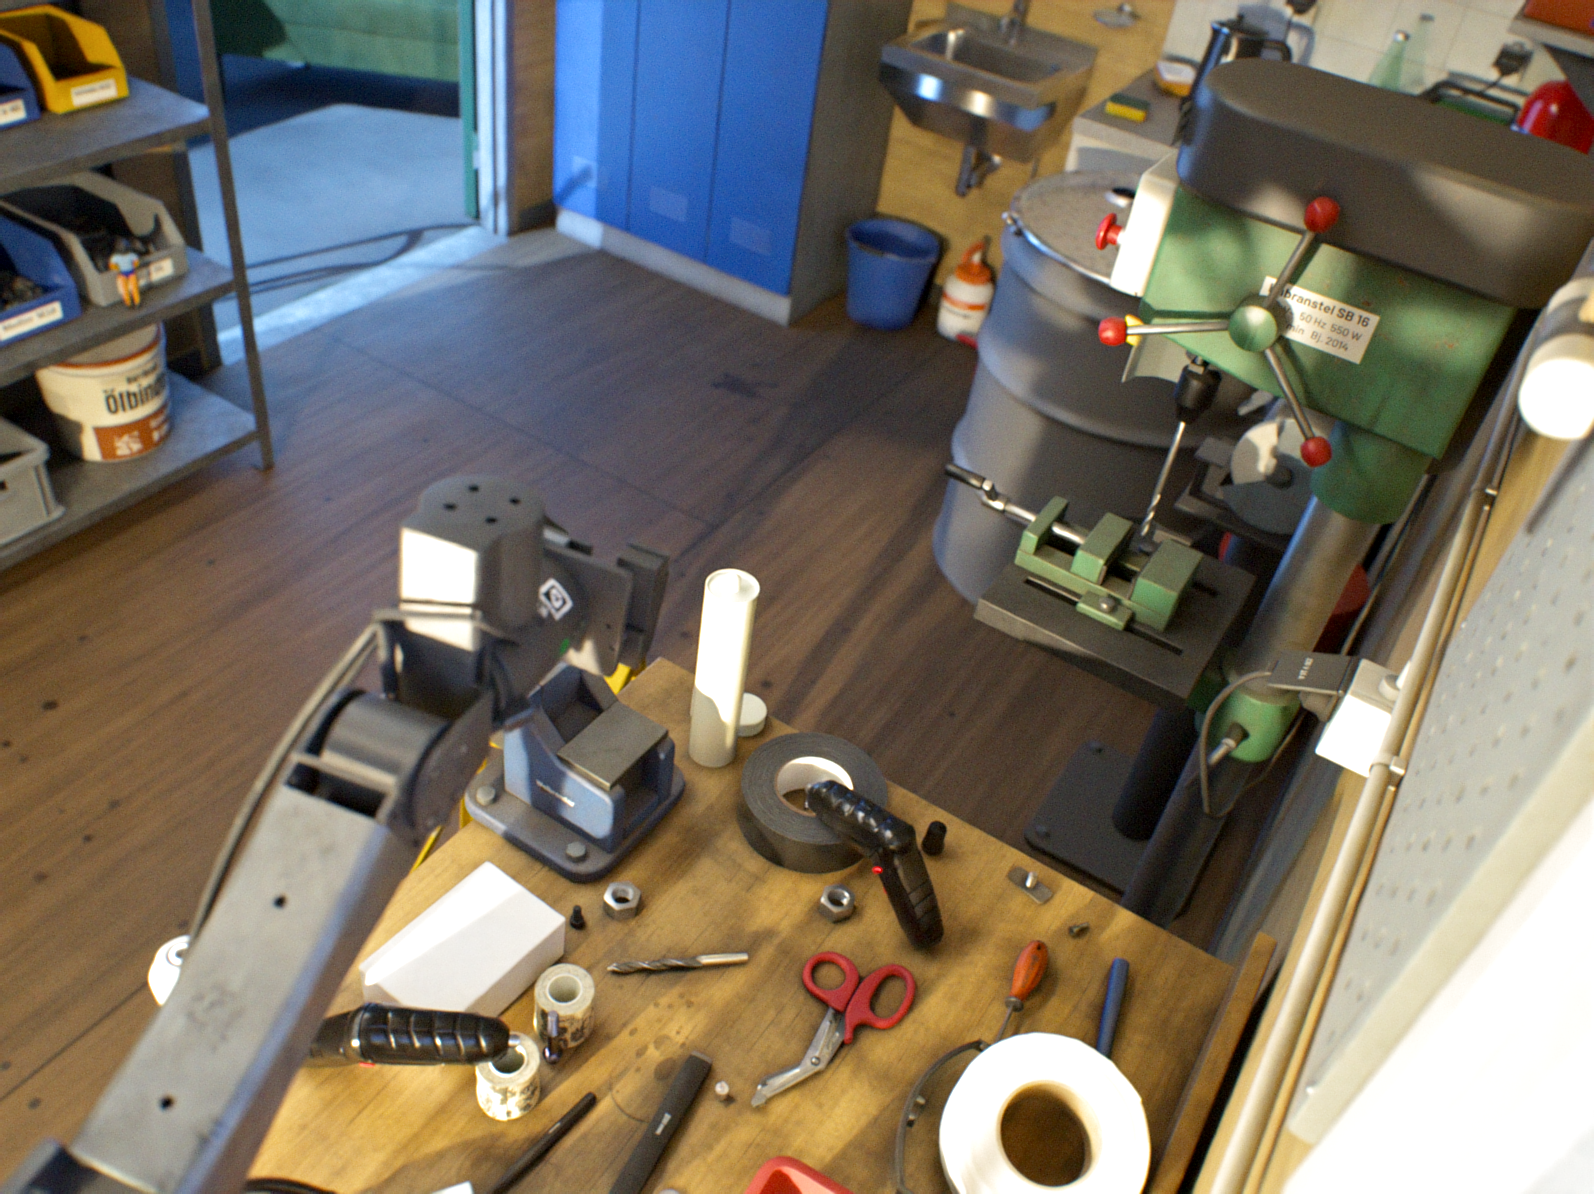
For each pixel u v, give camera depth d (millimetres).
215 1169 511
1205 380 1358
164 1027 535
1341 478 1300
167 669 2522
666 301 3950
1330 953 910
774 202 3700
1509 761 544
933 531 3209
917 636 2894
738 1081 1068
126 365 2683
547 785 1202
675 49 3621
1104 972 1199
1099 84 3551
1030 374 2642
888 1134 1049
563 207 4165
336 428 3218
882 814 1175
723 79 3587
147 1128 511
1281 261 1212
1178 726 2289
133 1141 508
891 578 3043
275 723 2453
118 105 2501
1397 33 2863
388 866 584
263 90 4847
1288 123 1114
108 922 2077
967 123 3475
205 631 2616
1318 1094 607
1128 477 2658
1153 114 3110
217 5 4416
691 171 3800
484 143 3989
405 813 591
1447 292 1147
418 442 3217
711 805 1294
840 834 1194
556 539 740
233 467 3043
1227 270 1244
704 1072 1058
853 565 3062
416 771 588
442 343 3595
